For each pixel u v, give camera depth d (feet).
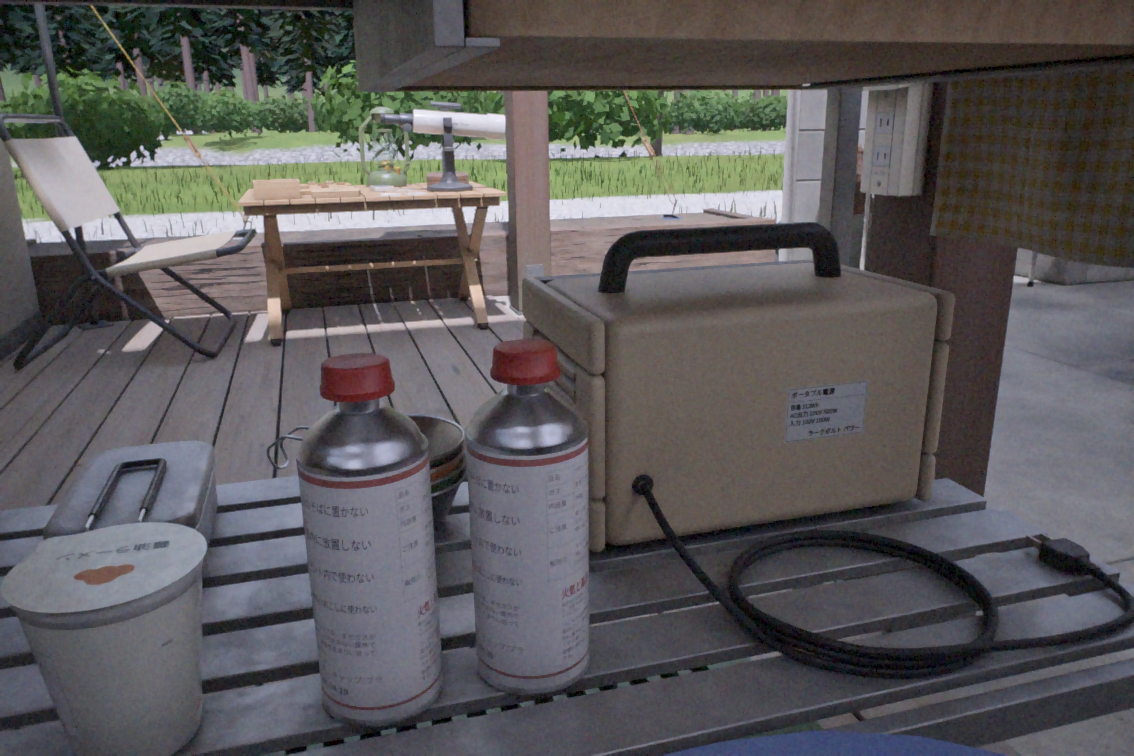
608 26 1.194
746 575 2.025
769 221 11.438
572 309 2.052
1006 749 2.839
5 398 6.755
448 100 58.445
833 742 0.323
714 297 2.145
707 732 1.510
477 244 9.217
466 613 1.884
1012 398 6.494
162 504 1.997
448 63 1.351
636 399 1.991
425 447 1.485
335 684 1.525
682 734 1.501
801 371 2.099
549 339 2.348
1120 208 2.104
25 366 7.671
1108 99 2.137
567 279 2.425
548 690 1.610
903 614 1.859
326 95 58.850
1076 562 2.002
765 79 2.432
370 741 1.496
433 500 2.162
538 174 9.214
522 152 9.102
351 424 1.423
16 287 8.478
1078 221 2.223
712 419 2.065
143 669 1.372
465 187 8.593
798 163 11.274
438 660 1.599
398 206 8.317
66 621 1.294
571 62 1.652
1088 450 5.460
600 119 47.245
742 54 1.519
